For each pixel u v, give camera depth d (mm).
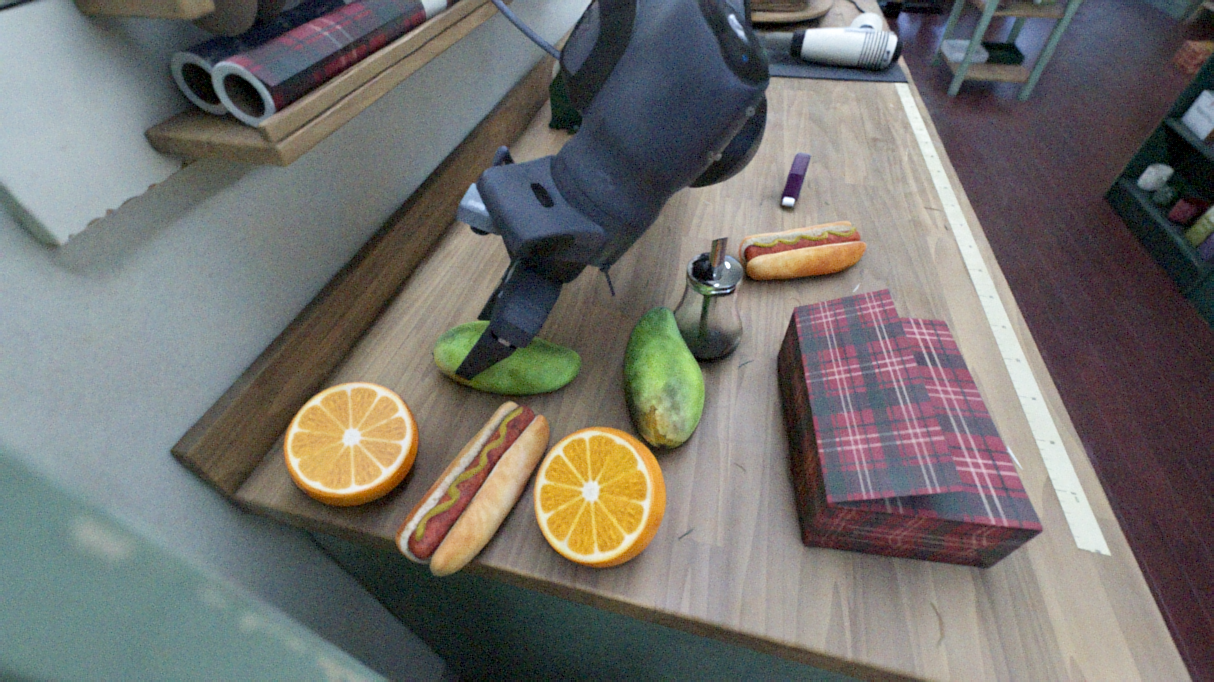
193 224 394
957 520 345
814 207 738
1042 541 401
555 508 373
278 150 314
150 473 392
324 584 616
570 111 915
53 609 74
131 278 358
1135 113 2937
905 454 353
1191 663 1087
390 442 411
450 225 730
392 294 624
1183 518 1303
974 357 534
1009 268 2006
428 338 574
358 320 569
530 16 940
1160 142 2128
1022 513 346
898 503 353
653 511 351
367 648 732
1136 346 1709
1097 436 1474
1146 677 338
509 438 430
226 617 104
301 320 498
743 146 416
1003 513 347
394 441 413
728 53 287
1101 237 2130
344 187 546
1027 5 2916
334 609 643
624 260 663
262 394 457
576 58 362
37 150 283
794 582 384
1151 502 1334
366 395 425
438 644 849
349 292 548
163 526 408
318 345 515
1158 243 2019
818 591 379
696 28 285
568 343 563
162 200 370
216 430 418
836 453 374
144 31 324
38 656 73
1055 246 2096
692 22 286
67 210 300
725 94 295
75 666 78
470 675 1018
